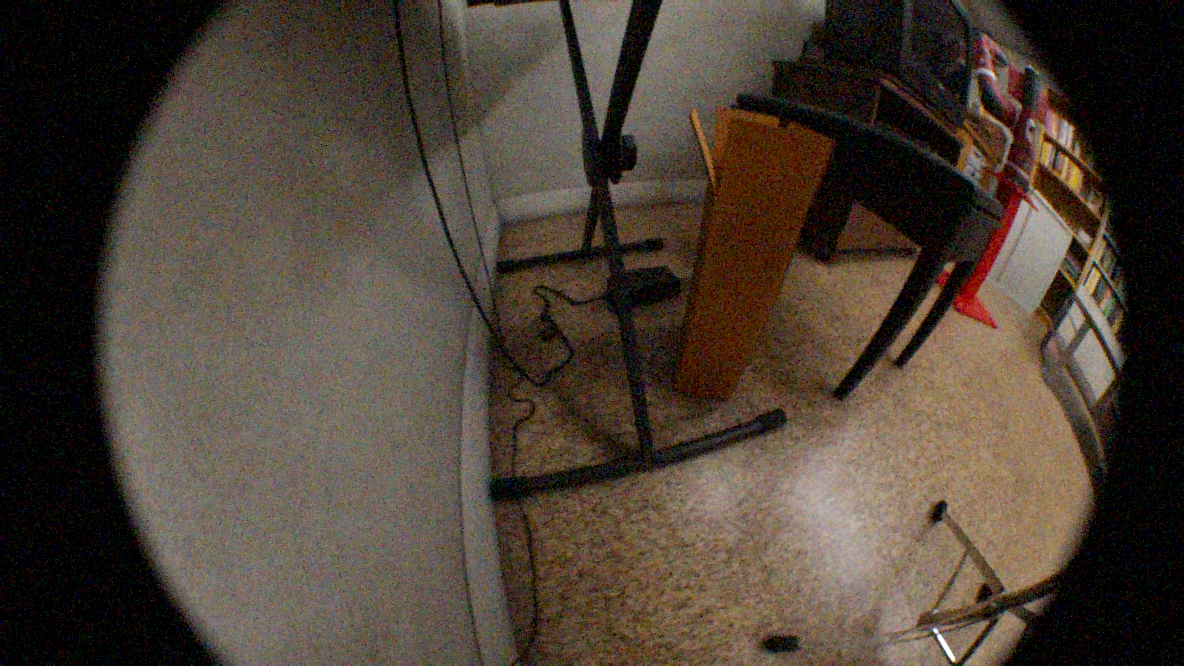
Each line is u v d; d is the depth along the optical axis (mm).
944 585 187
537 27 607
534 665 234
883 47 354
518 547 360
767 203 273
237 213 72
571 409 528
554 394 551
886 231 782
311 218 142
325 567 90
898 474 379
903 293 333
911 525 302
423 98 344
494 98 749
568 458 463
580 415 519
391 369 248
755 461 445
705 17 642
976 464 328
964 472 329
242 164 66
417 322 325
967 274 328
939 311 416
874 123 509
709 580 320
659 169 1071
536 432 496
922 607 181
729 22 655
